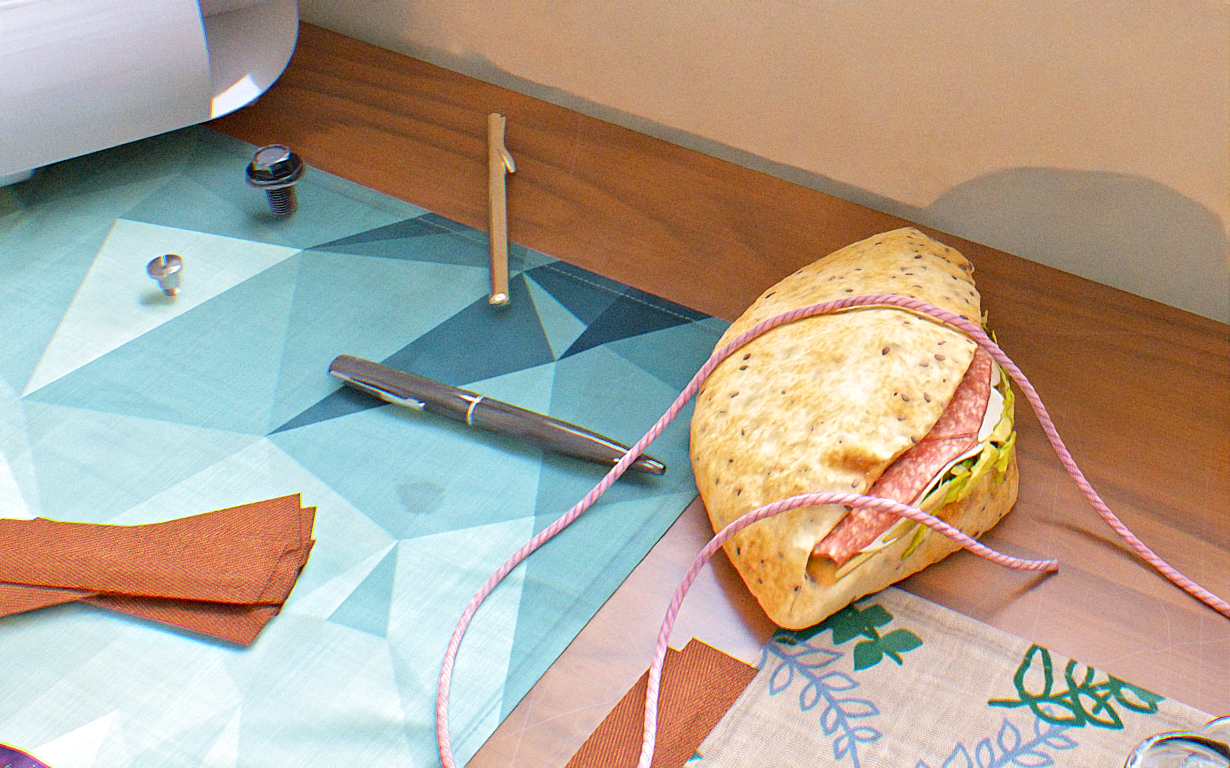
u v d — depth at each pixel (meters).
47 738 0.517
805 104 0.753
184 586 0.558
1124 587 0.579
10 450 0.614
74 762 0.511
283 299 0.686
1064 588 0.578
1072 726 0.533
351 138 0.778
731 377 0.599
